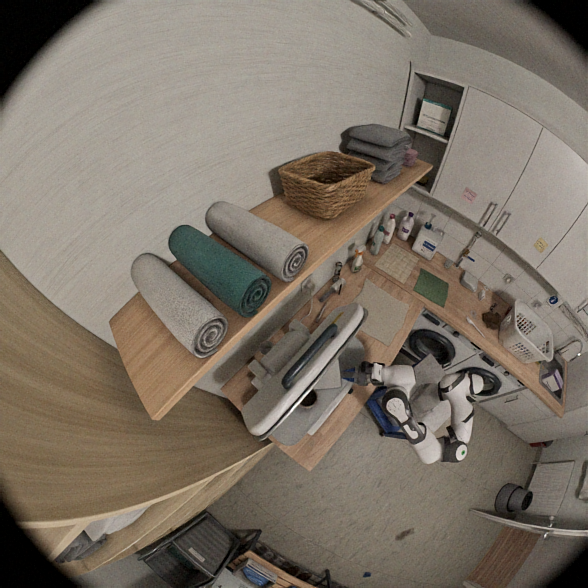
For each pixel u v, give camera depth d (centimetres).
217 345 30.3
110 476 10.3
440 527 94.2
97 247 24.1
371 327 118.6
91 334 28.4
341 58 33.5
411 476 133.3
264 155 44.0
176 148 26.8
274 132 41.1
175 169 29.5
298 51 25.8
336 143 60.9
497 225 83.6
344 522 111.5
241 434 71.8
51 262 16.1
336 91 43.2
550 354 80.6
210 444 42.8
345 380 90.0
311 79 34.9
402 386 74.2
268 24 16.0
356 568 77.6
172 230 37.2
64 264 18.9
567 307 85.8
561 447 77.9
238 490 126.1
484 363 125.5
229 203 41.5
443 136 79.0
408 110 75.7
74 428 10.4
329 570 77.1
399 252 154.0
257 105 32.3
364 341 113.9
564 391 80.2
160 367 28.4
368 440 156.2
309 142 51.9
